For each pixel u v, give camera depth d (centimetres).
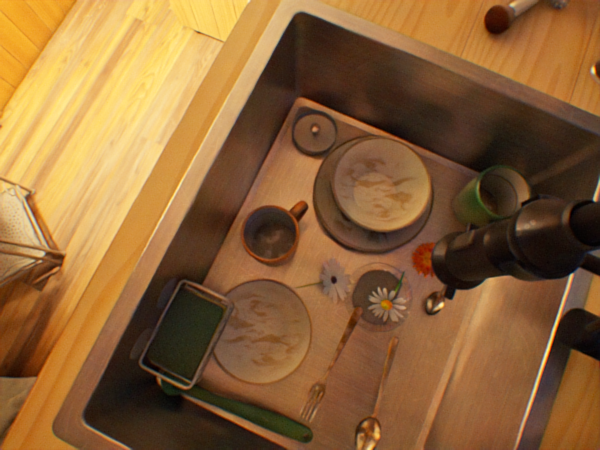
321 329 59.4
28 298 129.7
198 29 142.0
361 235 60.6
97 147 140.5
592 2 48.2
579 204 17.8
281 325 58.3
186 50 148.5
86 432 37.7
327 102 64.8
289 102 63.7
